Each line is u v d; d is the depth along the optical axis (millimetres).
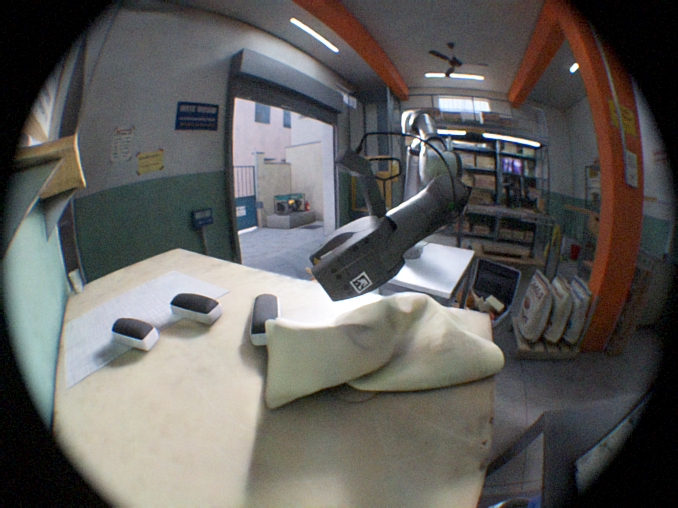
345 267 303
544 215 1774
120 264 1160
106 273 1028
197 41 1113
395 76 3191
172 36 819
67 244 459
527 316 1038
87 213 802
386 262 323
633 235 406
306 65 2707
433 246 888
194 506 51
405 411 188
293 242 3961
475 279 1855
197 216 1760
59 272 265
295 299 433
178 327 315
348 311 358
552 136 2734
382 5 1327
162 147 1344
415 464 123
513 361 1013
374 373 237
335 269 301
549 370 809
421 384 210
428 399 198
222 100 1744
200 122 1609
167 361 231
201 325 331
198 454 113
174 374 211
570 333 821
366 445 152
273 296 370
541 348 928
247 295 446
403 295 330
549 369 816
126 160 1054
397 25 1754
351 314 344
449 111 3579
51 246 213
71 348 140
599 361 575
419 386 210
